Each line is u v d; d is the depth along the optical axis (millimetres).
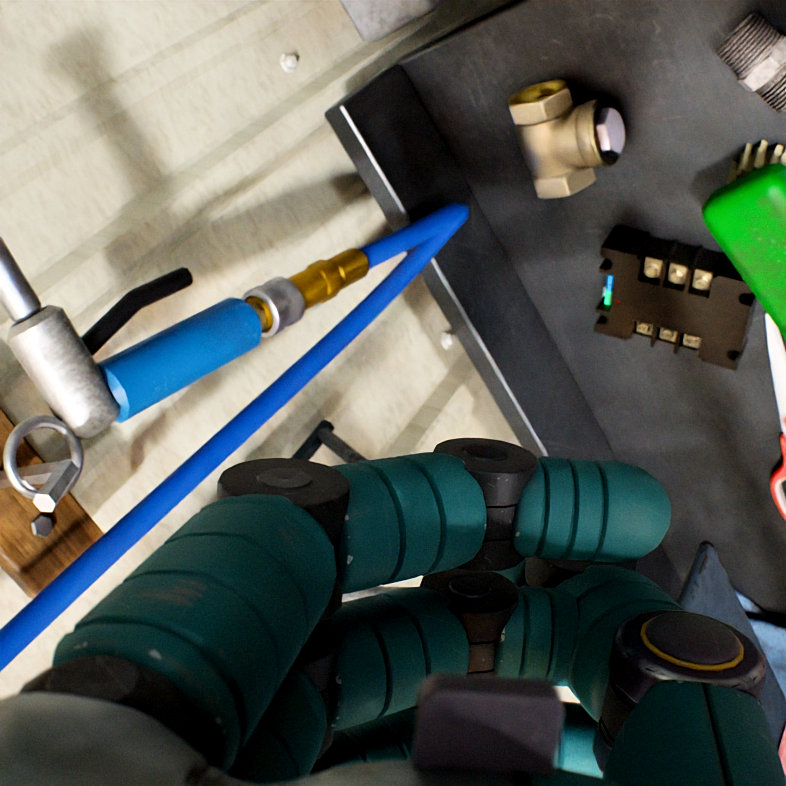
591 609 225
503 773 89
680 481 766
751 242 528
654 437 749
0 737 92
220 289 596
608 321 657
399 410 704
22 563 439
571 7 555
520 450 226
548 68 590
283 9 665
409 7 607
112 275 517
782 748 336
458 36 609
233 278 605
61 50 530
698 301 607
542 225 674
